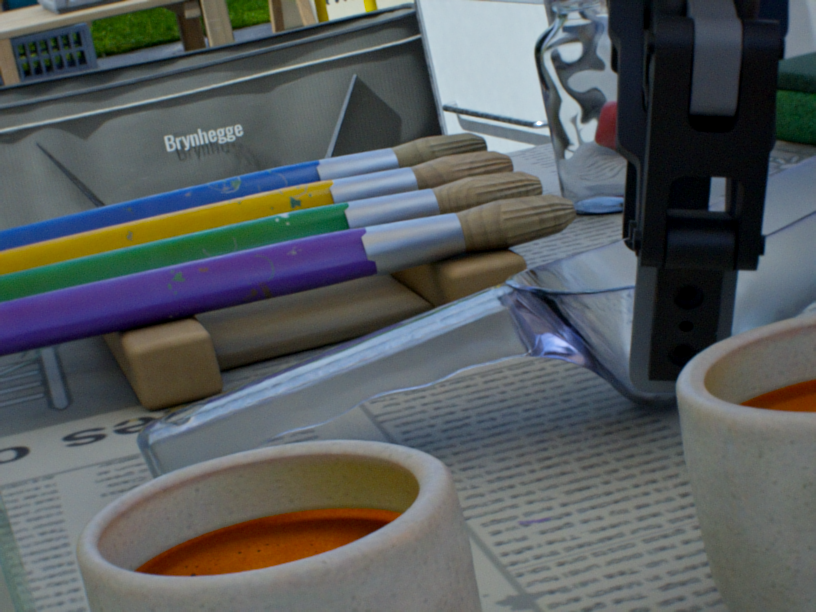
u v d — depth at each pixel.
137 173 2.785
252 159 2.827
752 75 0.364
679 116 0.370
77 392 0.574
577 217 0.682
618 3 0.409
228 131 2.802
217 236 0.593
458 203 0.603
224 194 0.674
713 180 0.702
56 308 0.547
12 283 0.583
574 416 0.473
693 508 0.402
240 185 0.676
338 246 0.556
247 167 2.827
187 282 0.551
